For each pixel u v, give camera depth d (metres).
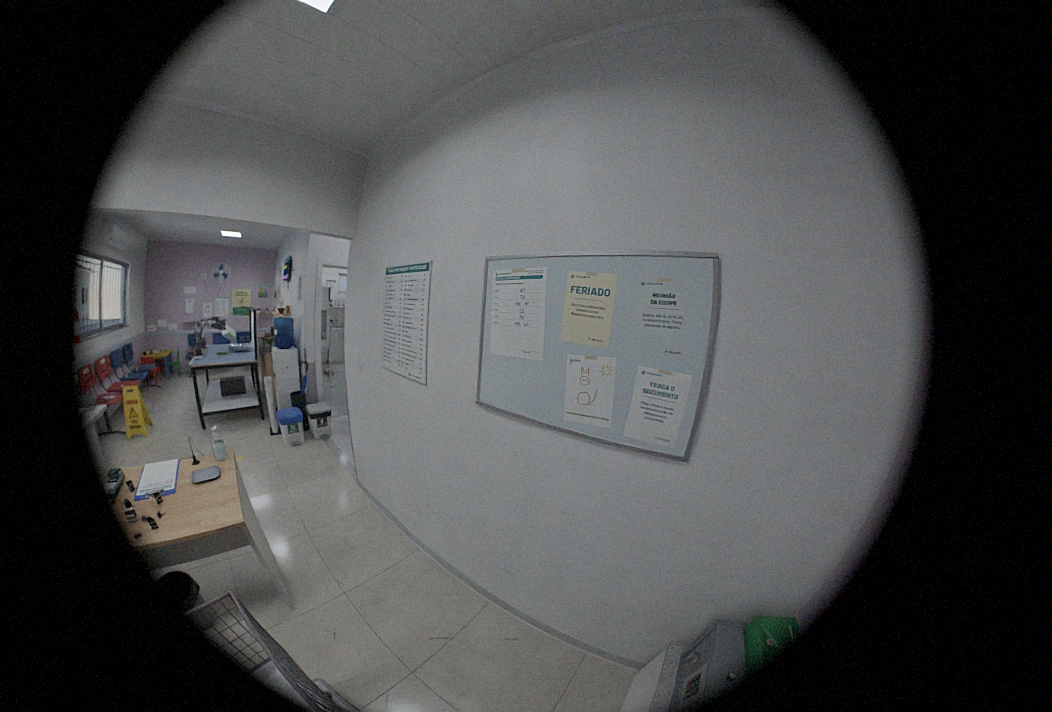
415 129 1.240
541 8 0.513
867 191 0.214
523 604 0.869
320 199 1.380
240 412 2.445
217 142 0.734
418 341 1.174
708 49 0.394
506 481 0.910
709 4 0.297
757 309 0.456
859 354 0.276
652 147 0.576
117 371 1.278
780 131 0.344
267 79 0.638
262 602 0.567
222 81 0.505
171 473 0.539
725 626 0.304
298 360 2.916
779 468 0.393
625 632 0.569
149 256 2.194
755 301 0.459
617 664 0.537
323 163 1.329
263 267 4.417
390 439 1.408
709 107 0.452
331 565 1.004
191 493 0.524
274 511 1.246
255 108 0.797
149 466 0.478
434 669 0.539
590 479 0.717
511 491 0.897
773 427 0.419
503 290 0.881
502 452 0.917
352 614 0.733
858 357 0.277
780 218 0.397
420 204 1.178
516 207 0.856
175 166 0.576
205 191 0.771
